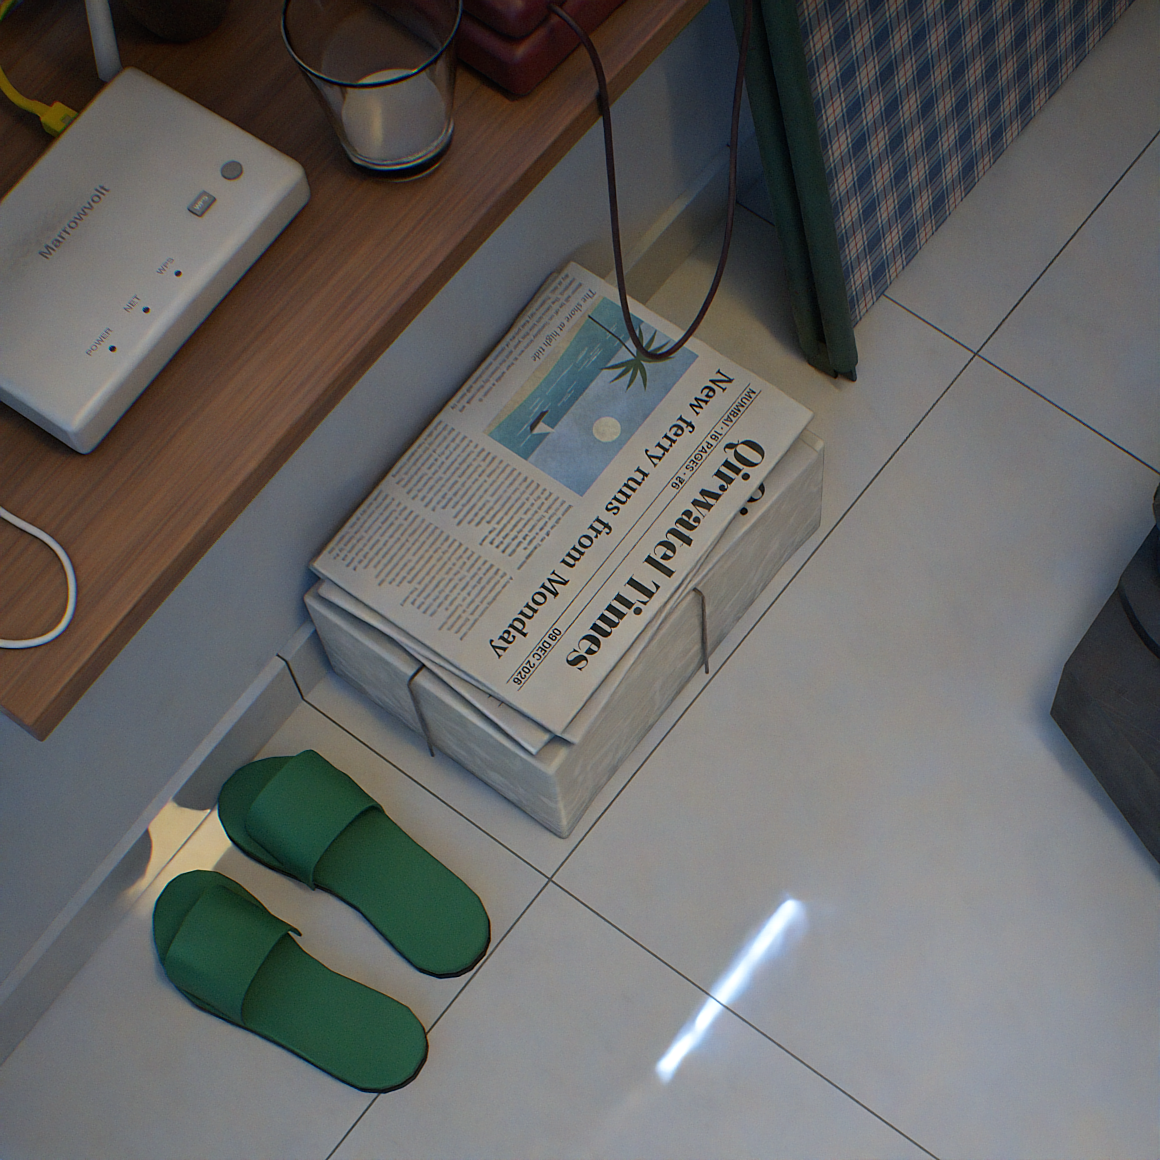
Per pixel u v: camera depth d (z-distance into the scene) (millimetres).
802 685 2076
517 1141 1958
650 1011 1991
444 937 1984
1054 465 2140
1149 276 2199
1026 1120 1968
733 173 1365
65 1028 1979
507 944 2006
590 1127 1962
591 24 1174
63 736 1748
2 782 1708
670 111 1992
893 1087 1975
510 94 1178
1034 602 2101
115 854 1935
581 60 1185
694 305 2183
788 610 2096
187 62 1184
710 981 1999
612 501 1910
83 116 1137
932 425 2150
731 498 1912
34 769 1739
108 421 1108
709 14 1935
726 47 2006
